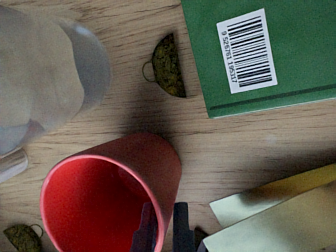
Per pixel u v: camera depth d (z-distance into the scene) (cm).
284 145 26.1
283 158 26.4
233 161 28.0
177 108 28.6
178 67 26.3
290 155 26.1
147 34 27.7
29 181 37.8
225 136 27.7
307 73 20.9
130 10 27.6
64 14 30.1
